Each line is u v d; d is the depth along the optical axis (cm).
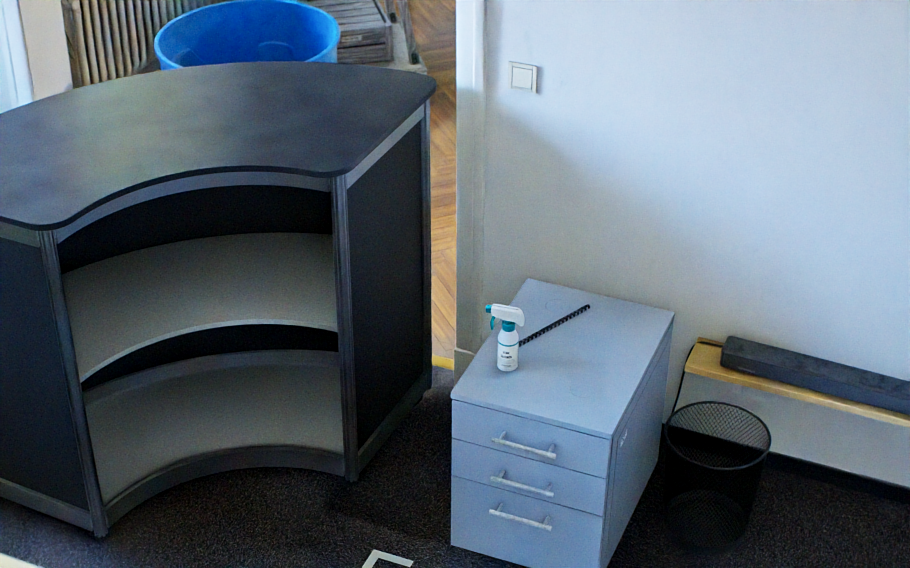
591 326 404.9
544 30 394.4
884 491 431.9
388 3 646.5
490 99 414.5
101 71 605.0
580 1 384.7
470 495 403.7
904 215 379.2
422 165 421.3
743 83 378.1
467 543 415.0
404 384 456.1
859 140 372.8
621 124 401.1
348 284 397.8
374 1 636.2
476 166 426.9
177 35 523.0
